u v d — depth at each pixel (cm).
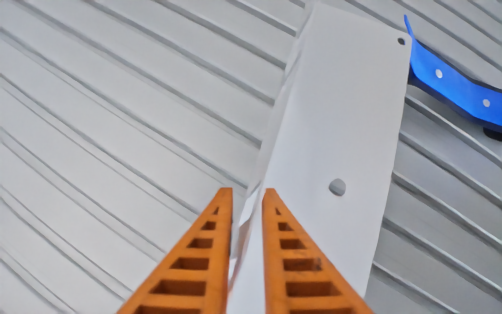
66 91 33.0
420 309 28.9
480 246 31.1
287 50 36.2
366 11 39.9
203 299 7.5
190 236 9.9
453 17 40.2
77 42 34.8
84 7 36.3
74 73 33.6
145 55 34.8
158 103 33.2
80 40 36.3
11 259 28.7
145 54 34.8
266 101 35.3
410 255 30.4
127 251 28.8
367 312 7.0
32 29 35.1
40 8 36.0
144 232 29.4
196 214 31.2
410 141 34.6
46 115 33.3
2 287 26.7
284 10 37.9
